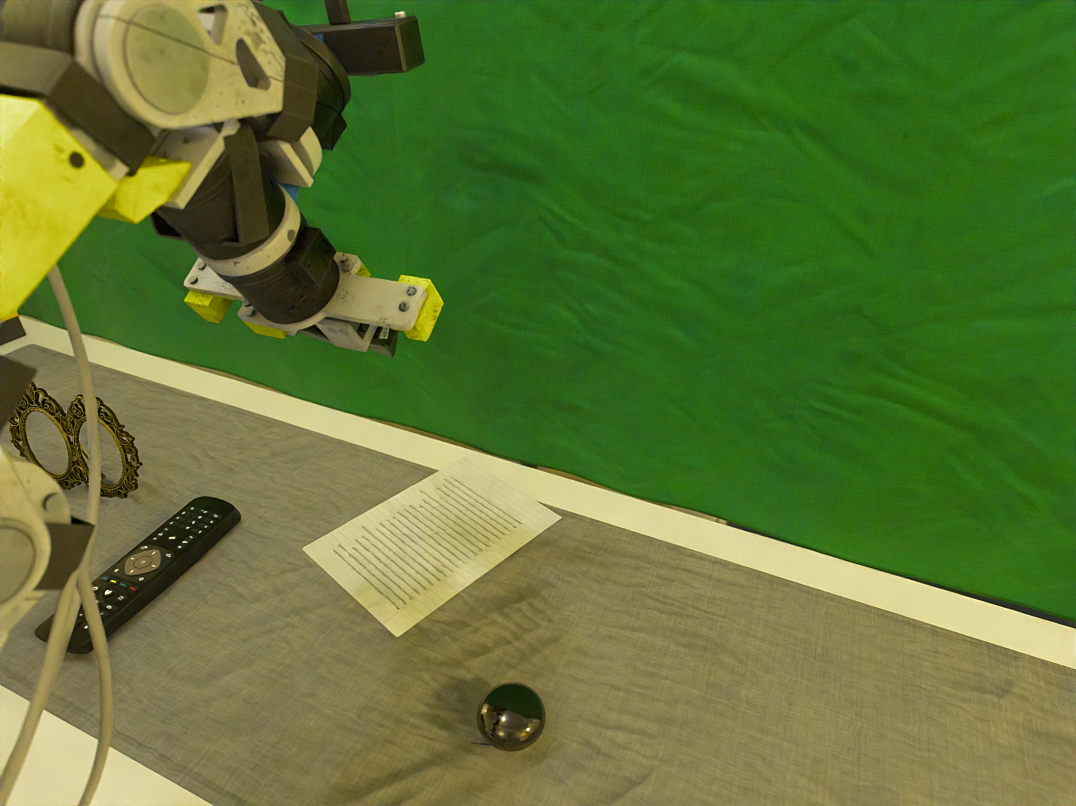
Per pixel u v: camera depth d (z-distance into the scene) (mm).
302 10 624
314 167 362
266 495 724
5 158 225
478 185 637
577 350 686
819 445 622
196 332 918
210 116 284
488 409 765
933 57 454
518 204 631
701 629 591
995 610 619
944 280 514
